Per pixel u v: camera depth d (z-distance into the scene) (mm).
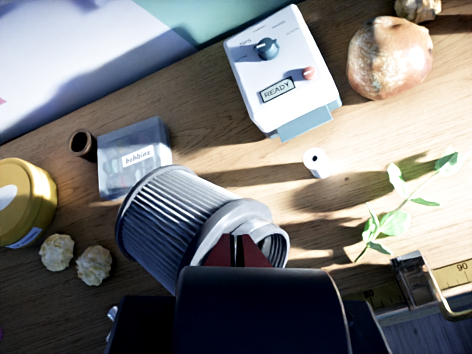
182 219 483
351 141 579
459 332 1259
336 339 95
